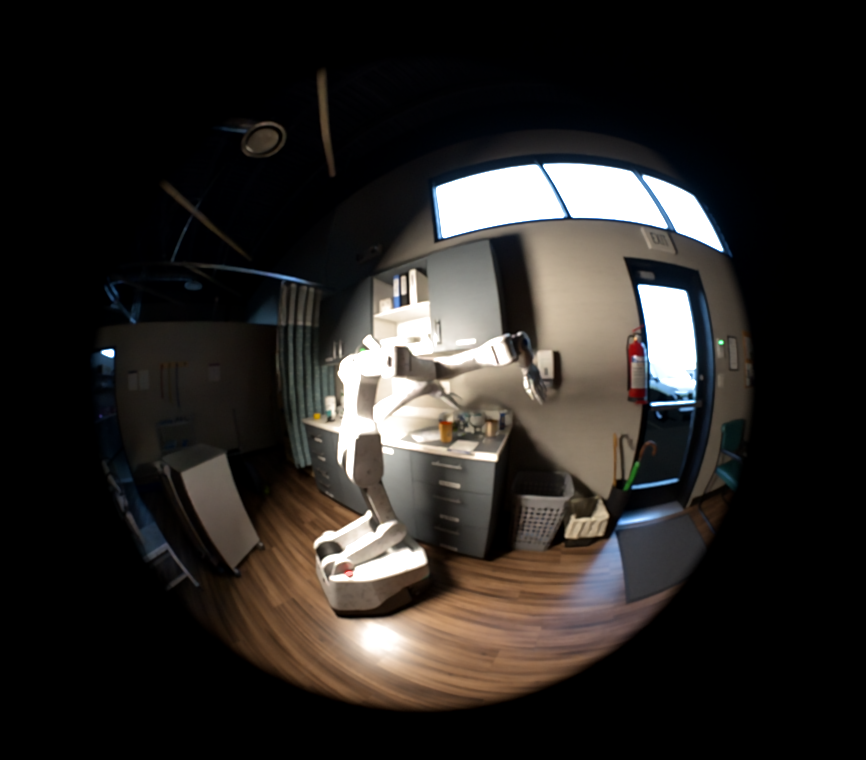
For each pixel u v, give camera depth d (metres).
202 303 3.930
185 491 0.473
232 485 0.878
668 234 0.450
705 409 0.486
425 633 0.480
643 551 0.451
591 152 0.563
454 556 1.122
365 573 0.675
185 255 2.404
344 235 2.287
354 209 2.189
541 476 1.276
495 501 1.054
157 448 1.053
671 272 0.602
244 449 2.571
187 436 1.641
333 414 1.955
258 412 2.895
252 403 2.802
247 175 1.458
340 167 2.313
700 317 0.476
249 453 2.643
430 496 1.147
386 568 0.724
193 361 1.815
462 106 0.973
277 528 1.223
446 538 1.108
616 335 0.982
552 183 0.977
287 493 1.840
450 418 1.470
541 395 0.752
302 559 0.955
